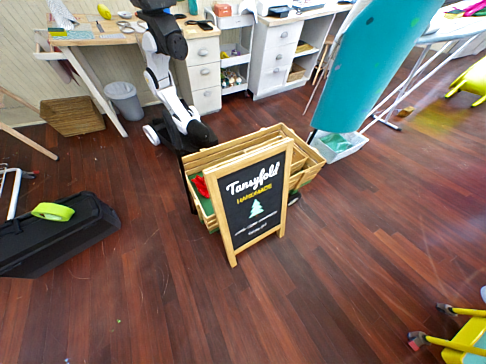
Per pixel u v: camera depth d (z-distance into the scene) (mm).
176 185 1454
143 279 1046
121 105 1771
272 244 1189
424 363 916
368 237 1253
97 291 1013
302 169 1285
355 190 1493
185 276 1058
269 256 1142
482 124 2059
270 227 1073
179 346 890
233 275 1069
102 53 1678
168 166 1577
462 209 1424
